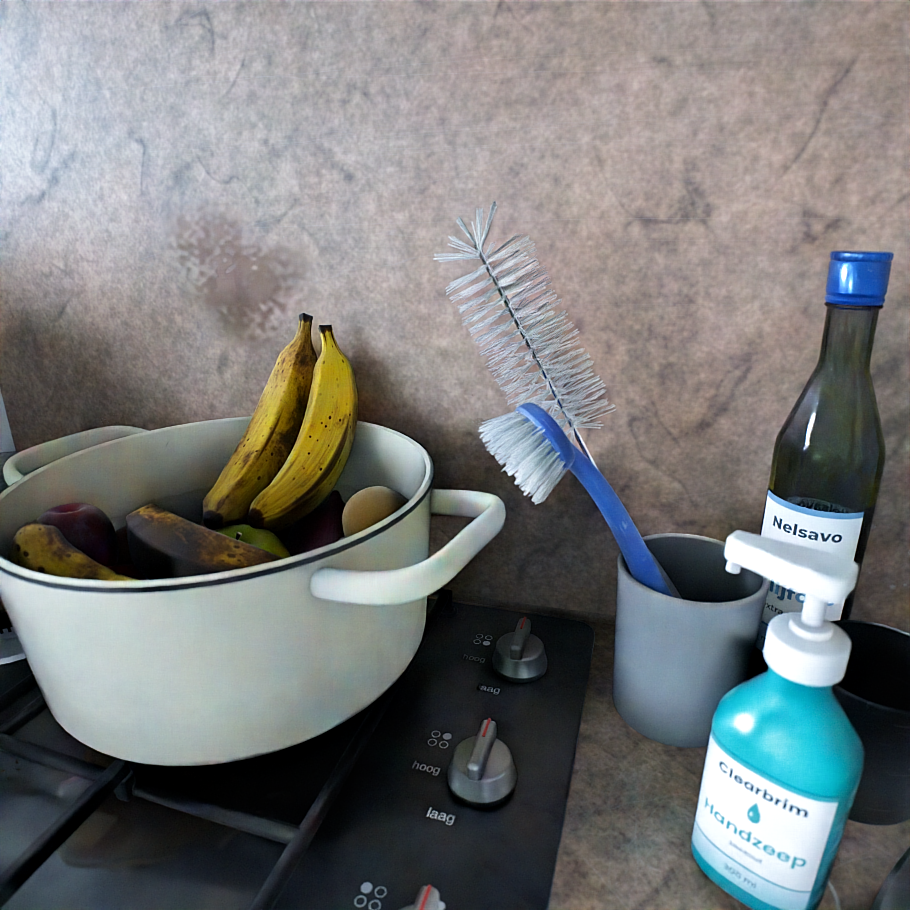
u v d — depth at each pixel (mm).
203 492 505
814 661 240
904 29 333
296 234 481
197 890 292
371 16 414
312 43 431
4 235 566
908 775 304
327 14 422
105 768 335
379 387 502
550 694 420
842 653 240
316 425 449
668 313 421
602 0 373
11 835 318
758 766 260
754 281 399
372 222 461
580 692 421
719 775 278
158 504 485
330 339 470
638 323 429
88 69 487
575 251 426
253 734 308
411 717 402
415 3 404
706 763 289
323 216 470
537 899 287
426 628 456
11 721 367
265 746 314
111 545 386
